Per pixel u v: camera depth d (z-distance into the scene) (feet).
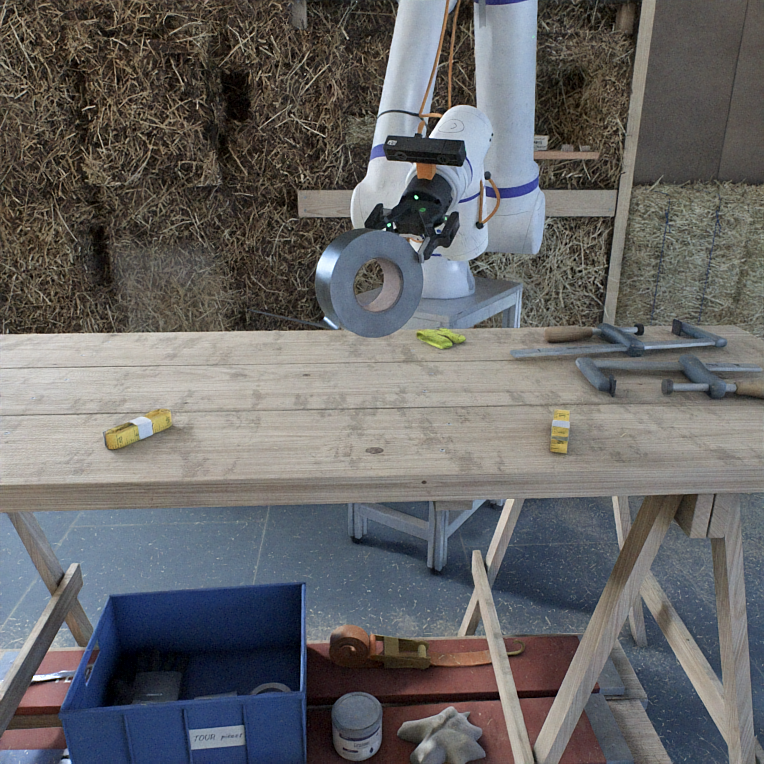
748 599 5.758
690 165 8.983
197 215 7.797
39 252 7.849
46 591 5.823
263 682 4.439
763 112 8.793
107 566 6.157
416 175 3.452
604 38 7.363
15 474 2.590
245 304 8.219
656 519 2.884
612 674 4.534
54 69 7.135
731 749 3.528
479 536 6.632
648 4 7.195
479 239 4.024
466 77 7.400
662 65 8.517
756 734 4.474
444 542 5.970
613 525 6.825
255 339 4.251
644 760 4.000
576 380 3.580
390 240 3.088
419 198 3.385
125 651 4.601
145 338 4.263
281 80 7.316
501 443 2.861
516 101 4.743
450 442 2.868
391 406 3.236
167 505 2.587
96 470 2.622
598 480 2.658
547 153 7.618
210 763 3.798
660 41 8.415
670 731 4.493
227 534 6.649
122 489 2.551
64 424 3.027
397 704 4.383
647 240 8.094
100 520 6.877
